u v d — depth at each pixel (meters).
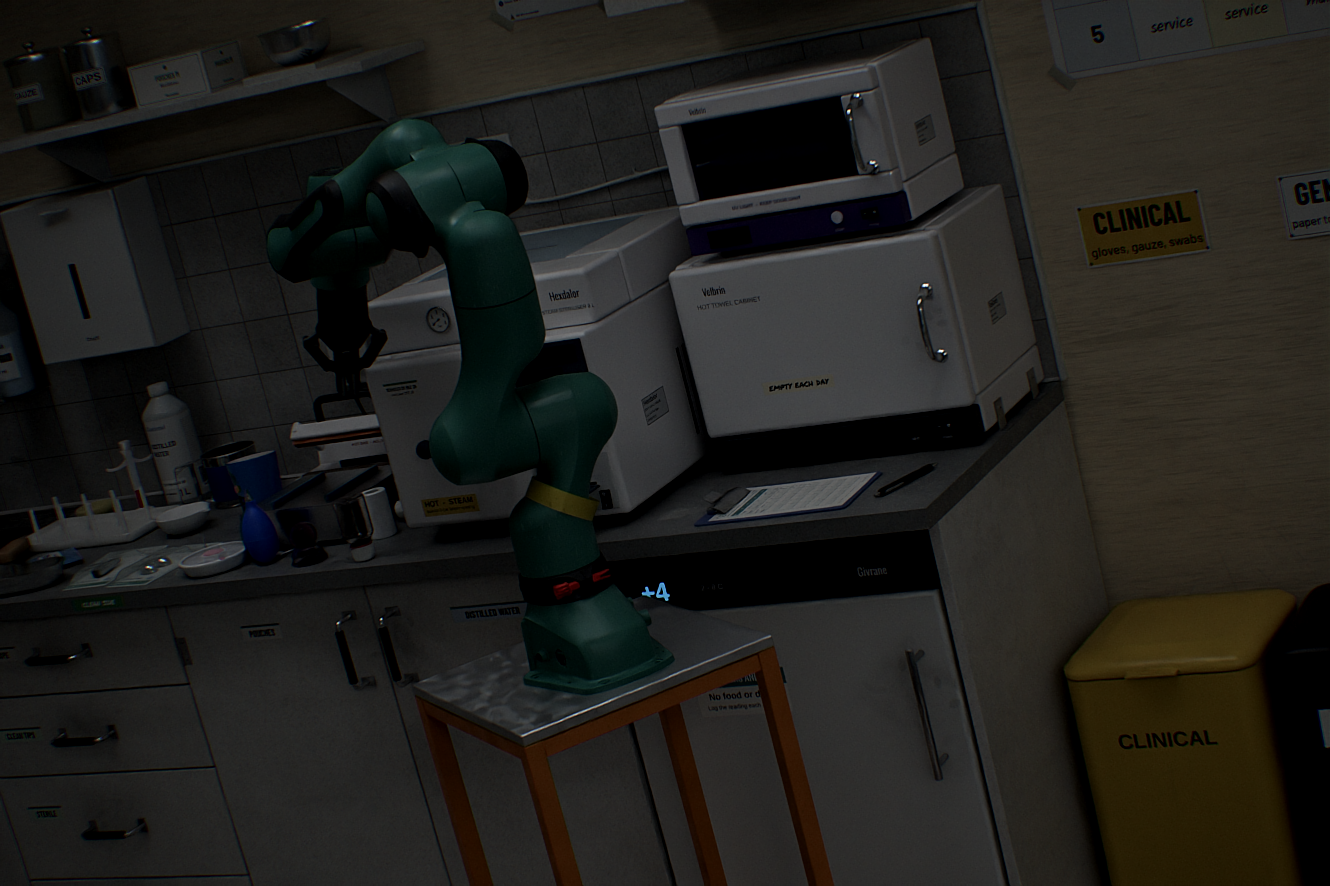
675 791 4.003
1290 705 3.789
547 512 3.505
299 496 4.349
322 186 3.641
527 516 3.515
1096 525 4.220
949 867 3.838
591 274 3.905
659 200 4.363
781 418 4.006
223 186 4.730
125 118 4.536
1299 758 3.810
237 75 4.556
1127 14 3.934
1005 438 3.923
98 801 4.533
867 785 3.854
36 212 4.792
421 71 4.489
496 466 3.476
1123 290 4.076
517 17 4.376
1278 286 3.967
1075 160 4.043
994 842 3.798
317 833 4.337
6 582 4.469
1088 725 3.940
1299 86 3.857
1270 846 3.865
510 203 3.479
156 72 4.535
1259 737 3.827
